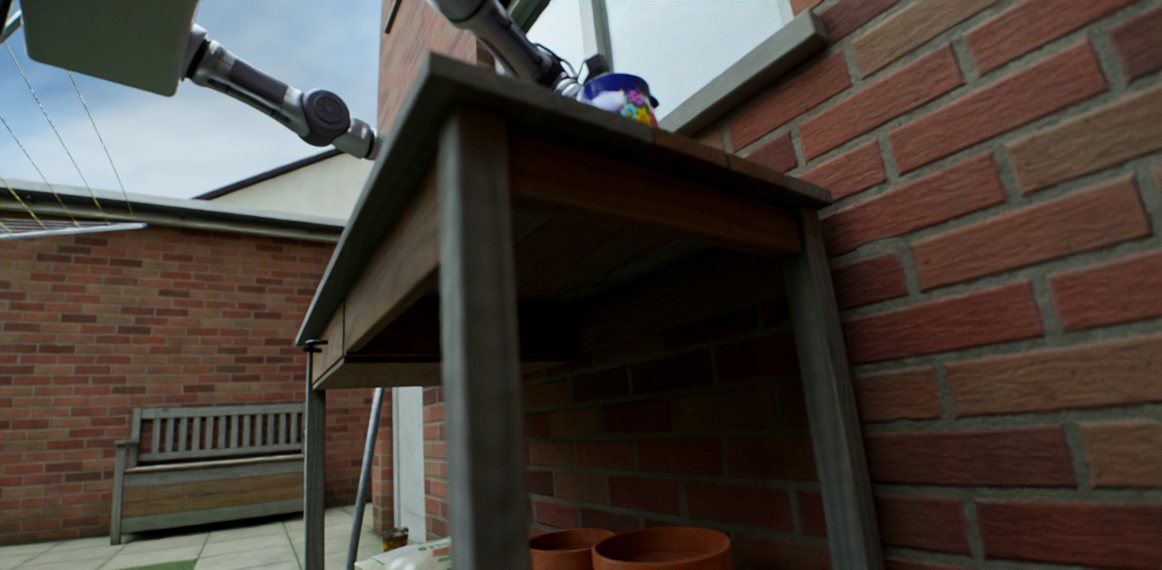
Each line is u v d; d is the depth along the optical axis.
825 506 0.583
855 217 0.640
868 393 0.615
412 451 2.574
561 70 0.728
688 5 2.166
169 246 3.751
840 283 0.654
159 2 0.560
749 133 0.791
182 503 3.079
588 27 1.360
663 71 2.602
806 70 0.708
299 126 0.956
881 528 0.590
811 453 0.675
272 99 0.912
